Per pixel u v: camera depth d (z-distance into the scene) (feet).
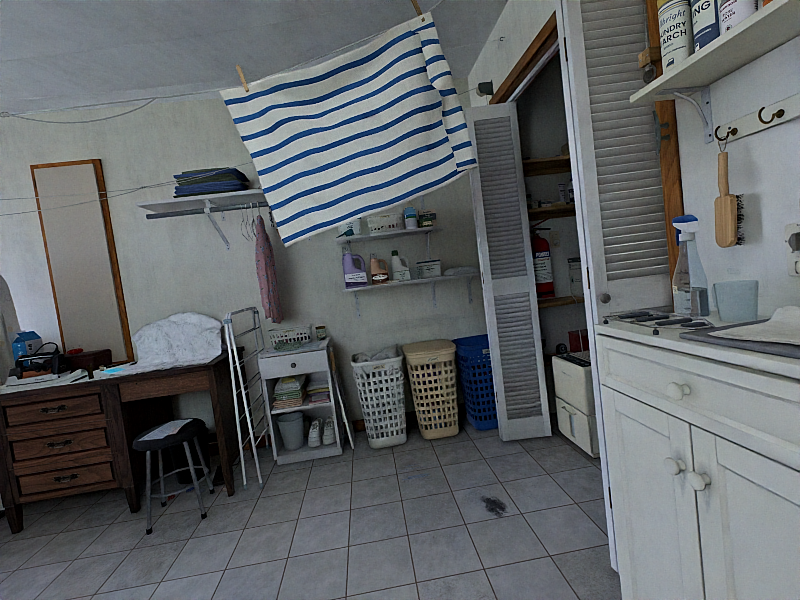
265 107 3.440
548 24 5.298
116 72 7.065
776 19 2.287
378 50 3.477
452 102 3.504
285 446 7.896
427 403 8.285
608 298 3.810
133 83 7.482
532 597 4.072
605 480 4.164
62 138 8.190
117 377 6.560
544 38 5.443
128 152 8.326
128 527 6.325
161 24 5.995
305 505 6.306
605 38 3.765
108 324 8.336
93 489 6.634
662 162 3.694
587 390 6.409
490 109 7.164
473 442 7.778
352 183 3.521
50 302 8.313
